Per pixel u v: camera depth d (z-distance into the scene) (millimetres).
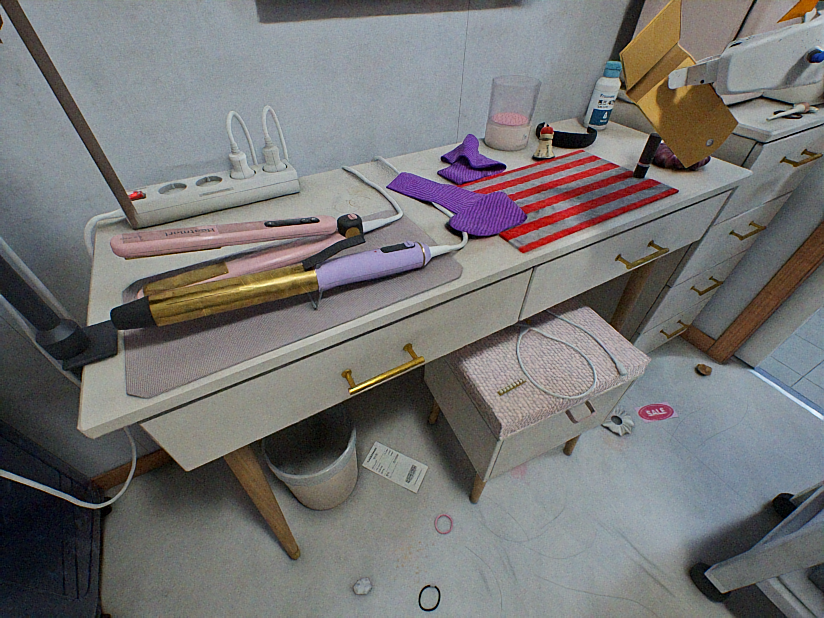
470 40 737
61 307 559
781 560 647
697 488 1001
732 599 830
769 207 949
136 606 817
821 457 1064
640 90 446
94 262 495
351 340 438
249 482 589
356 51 650
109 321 407
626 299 952
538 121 953
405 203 613
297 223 466
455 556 886
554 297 629
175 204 553
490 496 984
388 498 980
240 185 582
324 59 634
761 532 926
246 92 608
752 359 1269
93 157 280
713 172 705
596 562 879
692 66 404
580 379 711
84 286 667
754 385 1240
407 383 1240
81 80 507
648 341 1177
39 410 770
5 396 718
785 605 668
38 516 690
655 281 990
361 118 726
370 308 429
